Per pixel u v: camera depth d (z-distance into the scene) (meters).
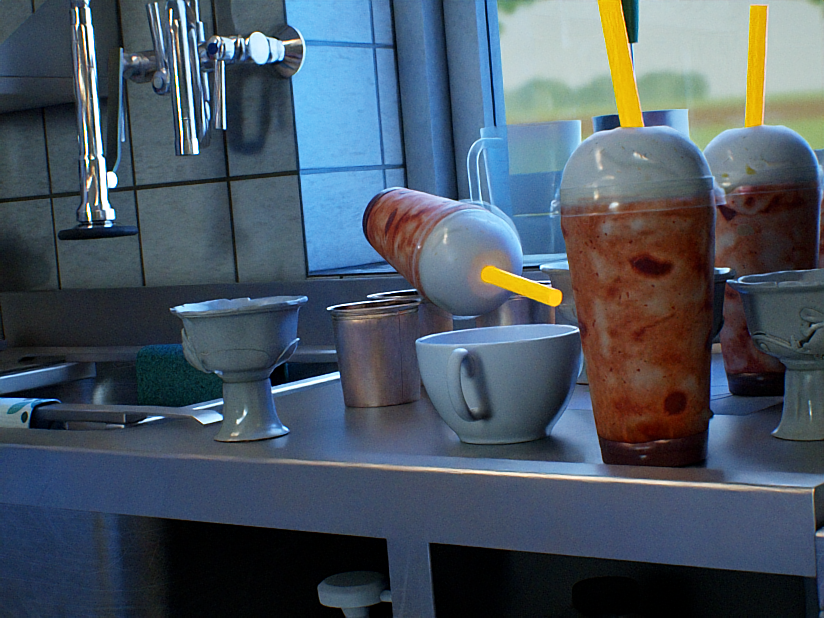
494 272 1.201
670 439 0.862
